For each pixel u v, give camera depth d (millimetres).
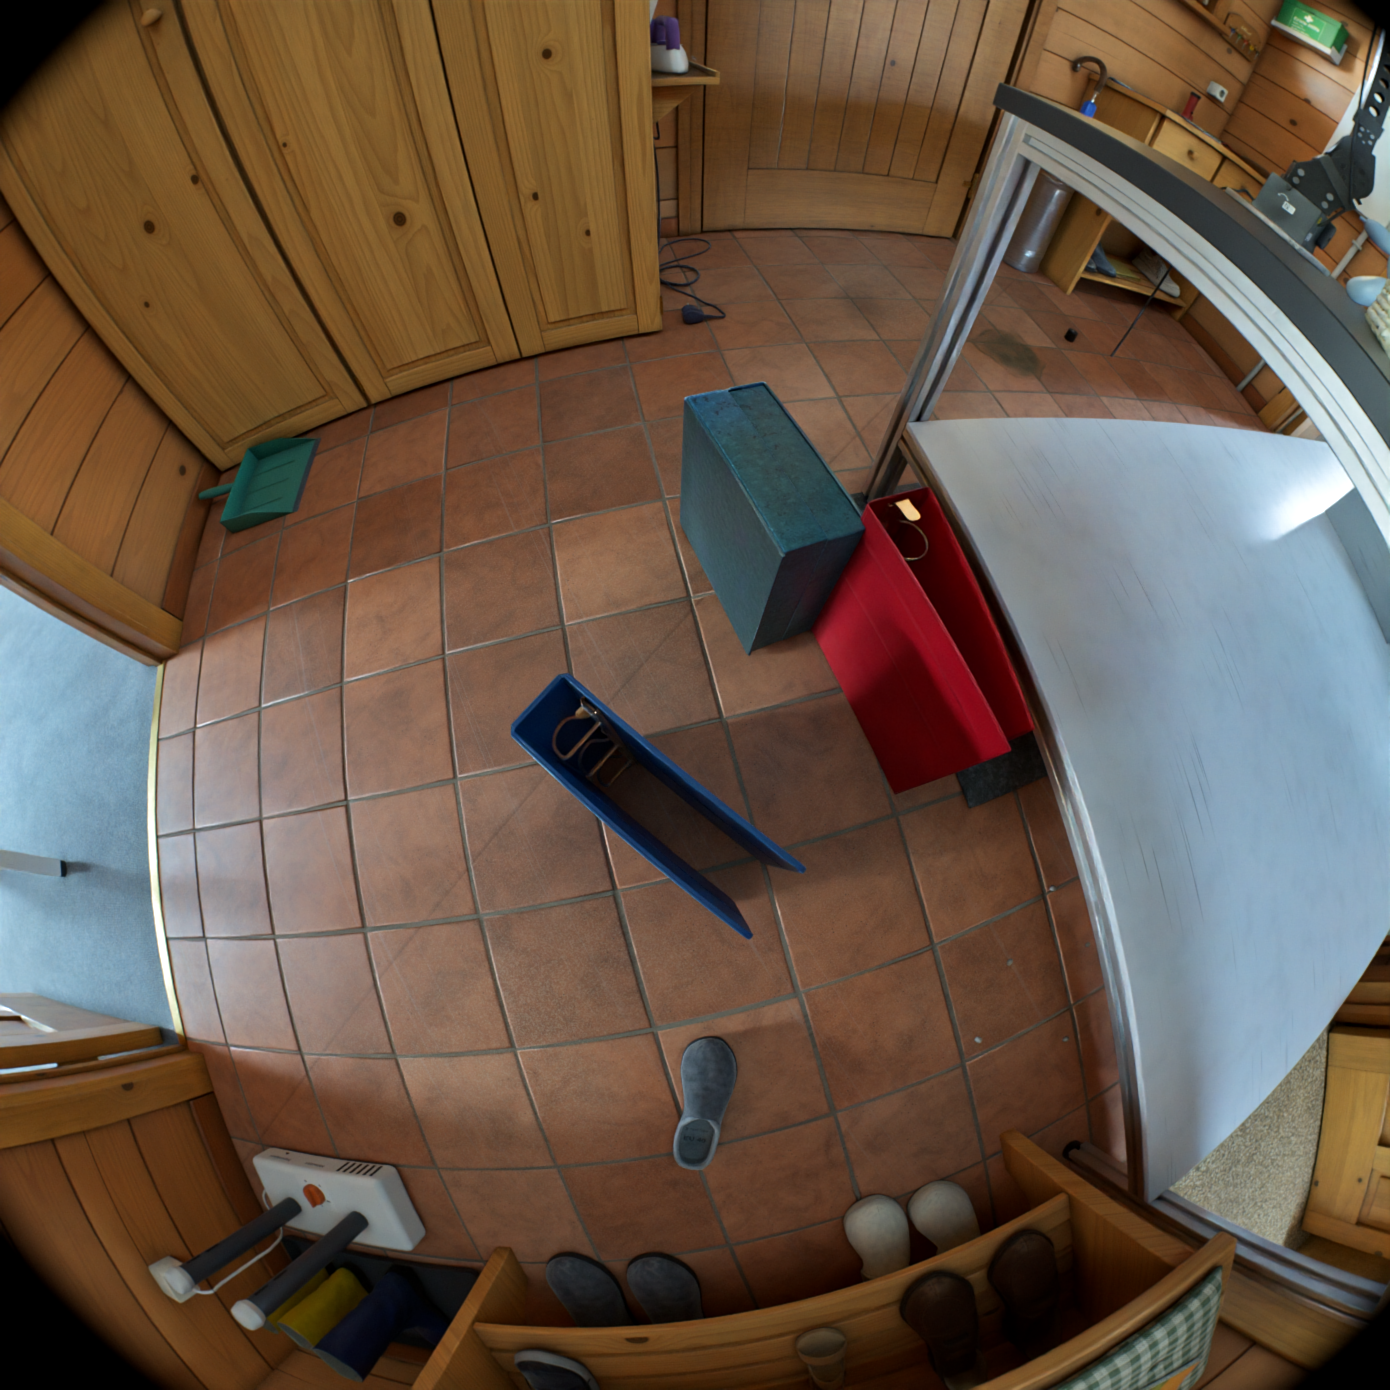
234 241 459
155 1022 477
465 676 758
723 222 1231
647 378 994
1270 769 515
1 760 574
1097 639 568
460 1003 593
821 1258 462
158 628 683
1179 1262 152
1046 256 1302
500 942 630
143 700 700
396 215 588
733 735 747
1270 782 508
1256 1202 366
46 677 685
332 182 469
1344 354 125
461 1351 205
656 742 738
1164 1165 324
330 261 609
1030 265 1303
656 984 624
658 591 820
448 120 460
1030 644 560
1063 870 689
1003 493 638
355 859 652
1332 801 497
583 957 631
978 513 622
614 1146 533
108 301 364
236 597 791
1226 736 530
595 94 500
